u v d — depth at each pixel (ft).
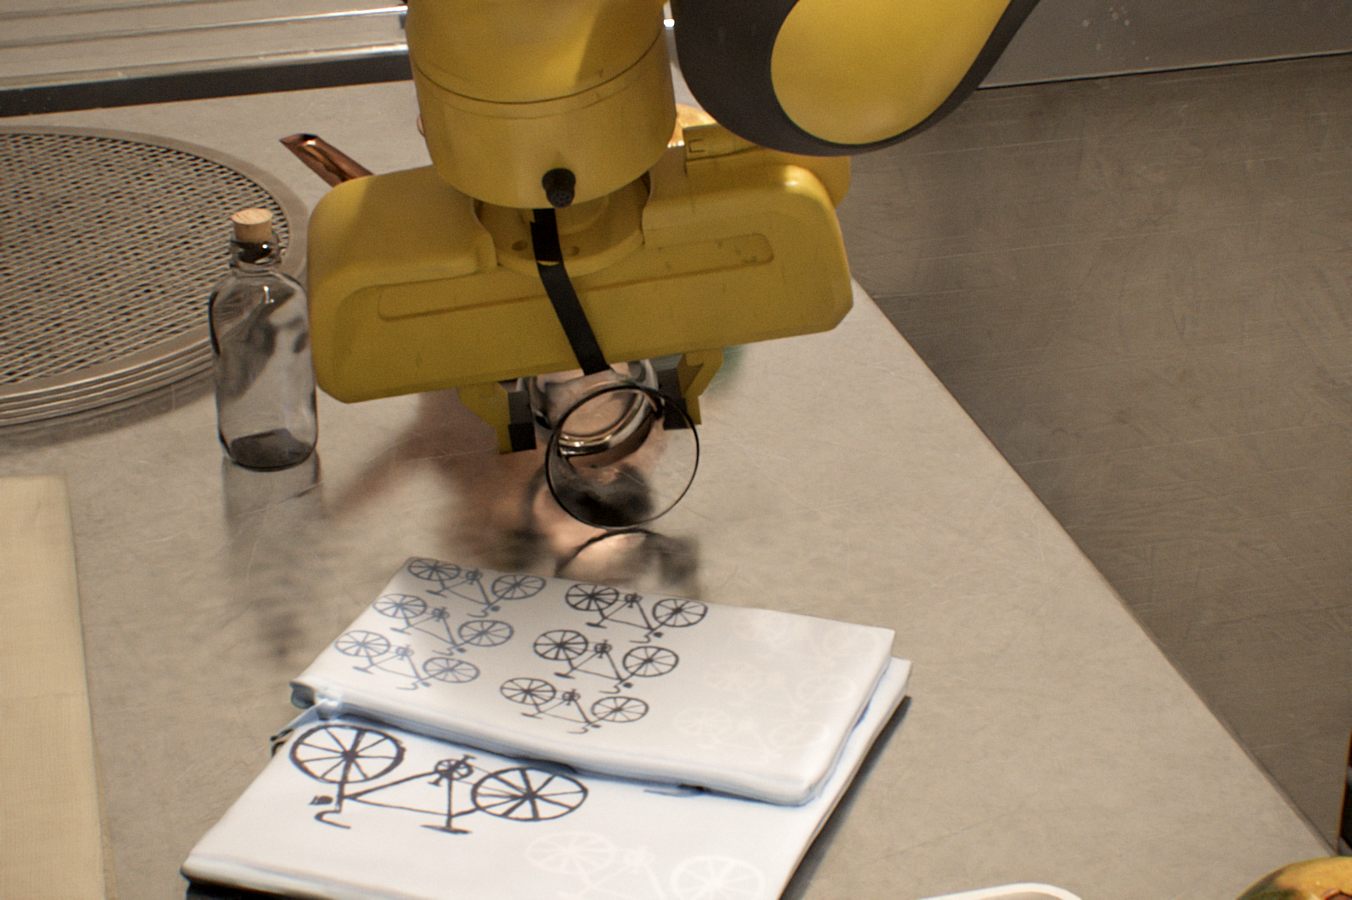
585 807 2.914
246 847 2.831
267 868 2.800
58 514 3.494
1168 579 6.181
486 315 3.356
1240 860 2.863
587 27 3.011
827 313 3.414
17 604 3.292
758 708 3.037
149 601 3.351
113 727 3.102
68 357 3.880
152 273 4.221
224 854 2.818
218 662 3.225
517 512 3.547
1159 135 5.692
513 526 3.514
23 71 4.991
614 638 3.167
